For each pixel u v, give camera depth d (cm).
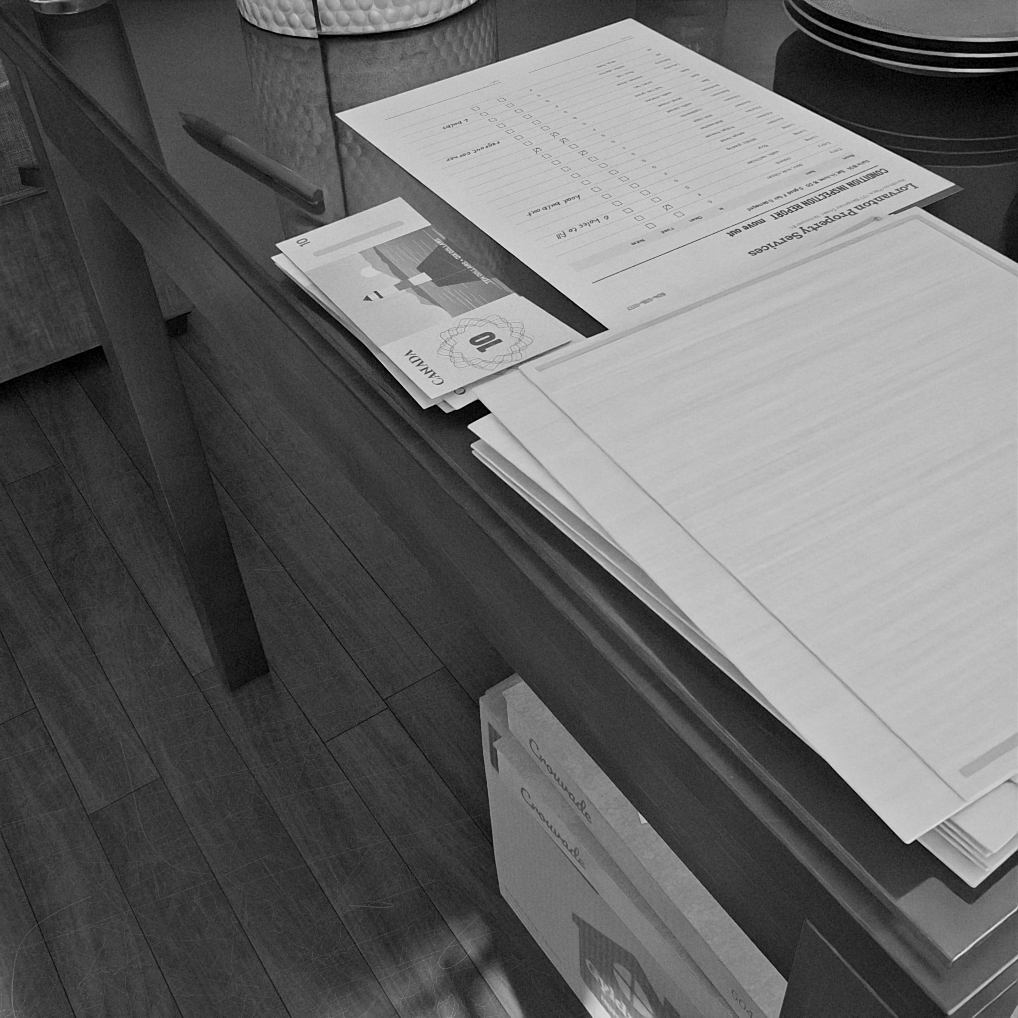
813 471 42.3
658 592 40.6
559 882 97.3
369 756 129.5
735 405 45.2
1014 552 39.0
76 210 93.7
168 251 71.1
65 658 141.6
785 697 35.5
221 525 121.0
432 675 137.1
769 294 50.4
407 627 142.6
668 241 57.6
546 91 70.1
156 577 150.6
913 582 38.3
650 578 41.0
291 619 144.4
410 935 114.4
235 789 127.2
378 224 58.4
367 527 155.3
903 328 48.2
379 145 66.2
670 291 54.4
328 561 151.2
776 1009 66.8
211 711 134.9
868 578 38.5
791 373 46.5
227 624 129.6
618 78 70.9
